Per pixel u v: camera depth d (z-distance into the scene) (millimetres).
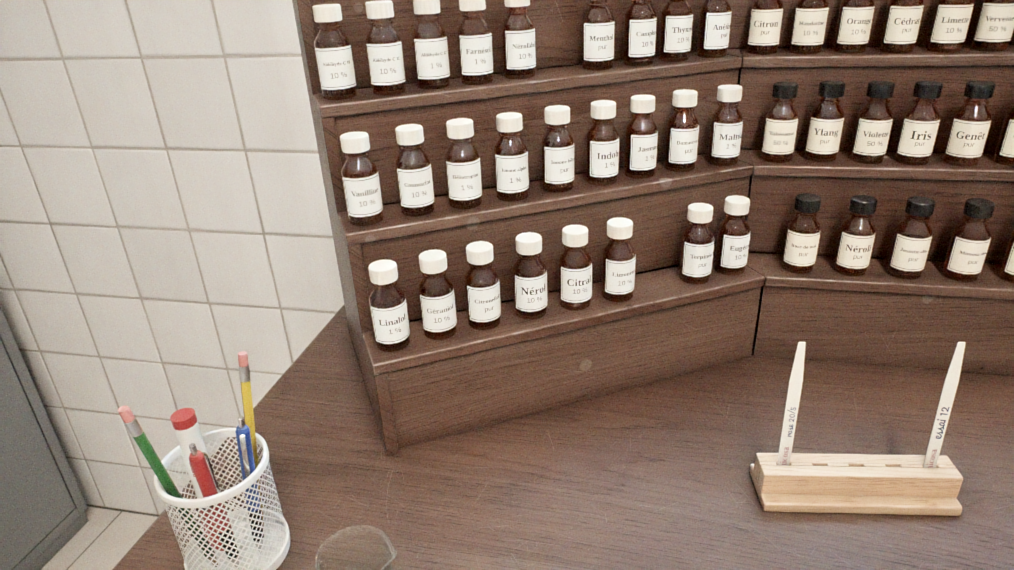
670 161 739
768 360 781
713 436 669
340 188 667
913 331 736
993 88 682
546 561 545
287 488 631
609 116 682
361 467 652
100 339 1403
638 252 750
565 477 628
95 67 1119
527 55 690
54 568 1503
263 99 1080
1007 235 730
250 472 513
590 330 693
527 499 605
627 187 706
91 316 1379
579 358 703
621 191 705
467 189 657
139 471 1570
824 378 746
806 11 737
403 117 663
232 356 1345
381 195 688
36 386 1512
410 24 689
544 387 704
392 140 669
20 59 1144
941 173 712
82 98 1151
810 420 684
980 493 588
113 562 1511
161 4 1045
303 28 654
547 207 683
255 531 522
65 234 1295
